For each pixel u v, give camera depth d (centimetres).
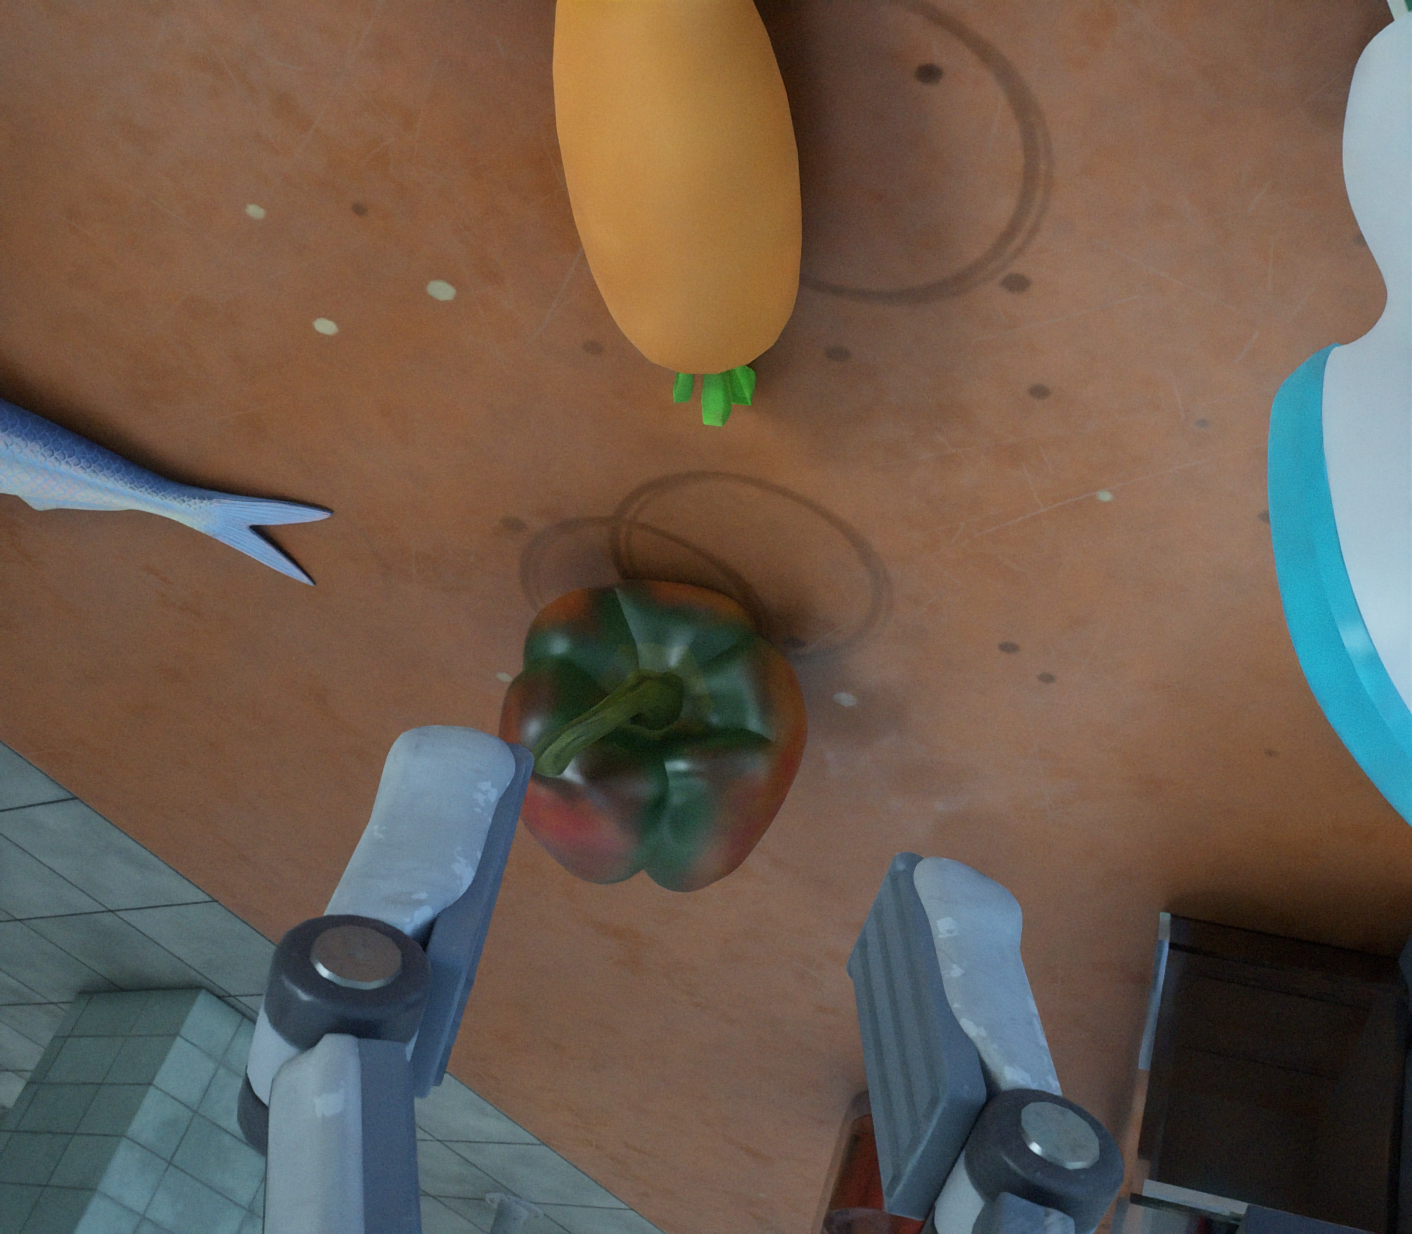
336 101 33.5
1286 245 29.8
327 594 48.2
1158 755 42.8
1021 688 42.3
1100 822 46.0
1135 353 32.7
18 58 35.0
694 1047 67.2
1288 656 38.4
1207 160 28.9
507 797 15.2
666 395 37.5
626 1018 66.8
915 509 38.1
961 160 30.3
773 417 37.1
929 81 29.2
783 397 36.5
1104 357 33.0
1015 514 37.3
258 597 49.4
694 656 40.6
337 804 58.9
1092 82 28.4
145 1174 292.1
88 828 263.1
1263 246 30.0
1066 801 45.7
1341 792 41.9
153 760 60.4
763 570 41.5
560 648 40.0
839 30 29.0
